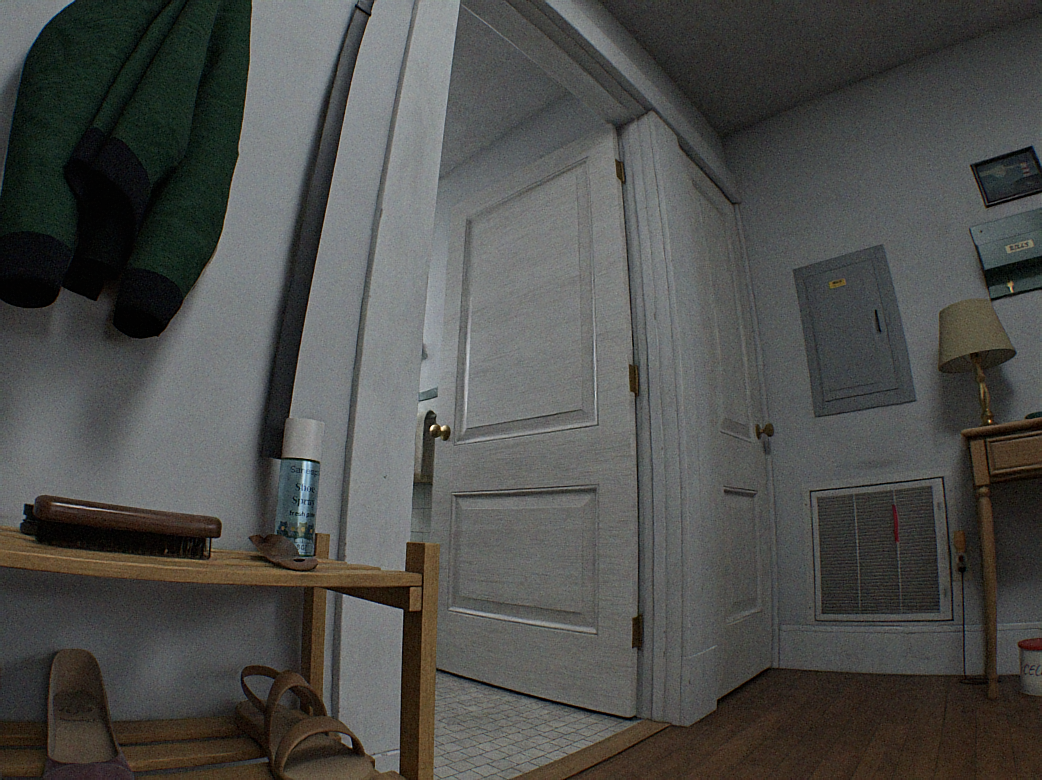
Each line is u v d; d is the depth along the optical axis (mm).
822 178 2119
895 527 1626
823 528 1839
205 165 602
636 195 1814
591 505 1628
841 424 1883
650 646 1411
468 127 2579
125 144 484
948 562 1483
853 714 1199
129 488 553
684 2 1799
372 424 795
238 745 468
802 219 2160
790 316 2125
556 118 2357
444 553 2006
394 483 803
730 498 1749
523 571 1735
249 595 630
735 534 1720
